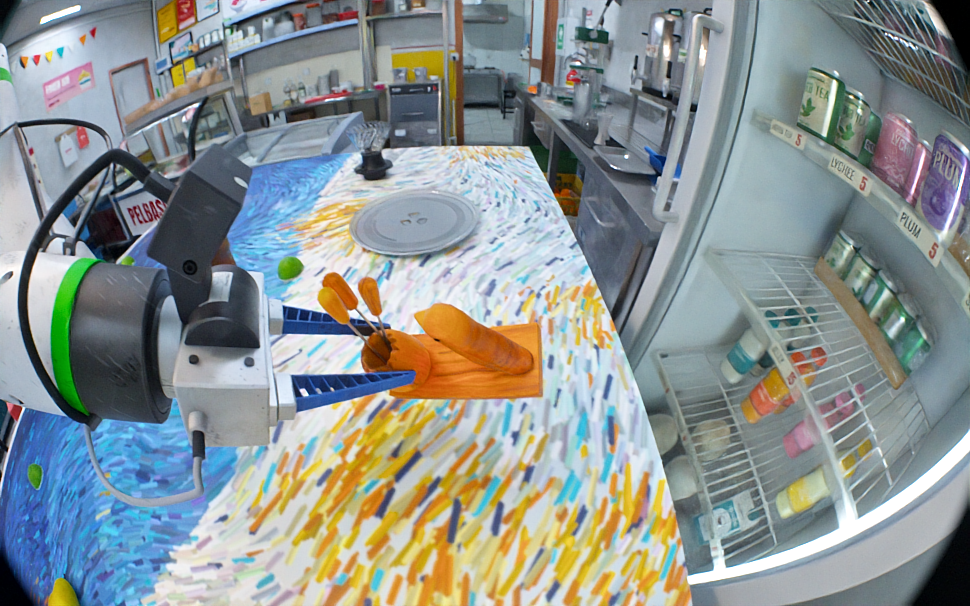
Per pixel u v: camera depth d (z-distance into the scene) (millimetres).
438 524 240
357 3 2256
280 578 181
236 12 2226
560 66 2981
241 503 229
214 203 107
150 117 1526
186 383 115
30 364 52
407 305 447
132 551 138
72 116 1241
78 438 207
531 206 666
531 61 3639
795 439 419
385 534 230
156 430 265
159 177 100
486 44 5001
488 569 209
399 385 233
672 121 1240
